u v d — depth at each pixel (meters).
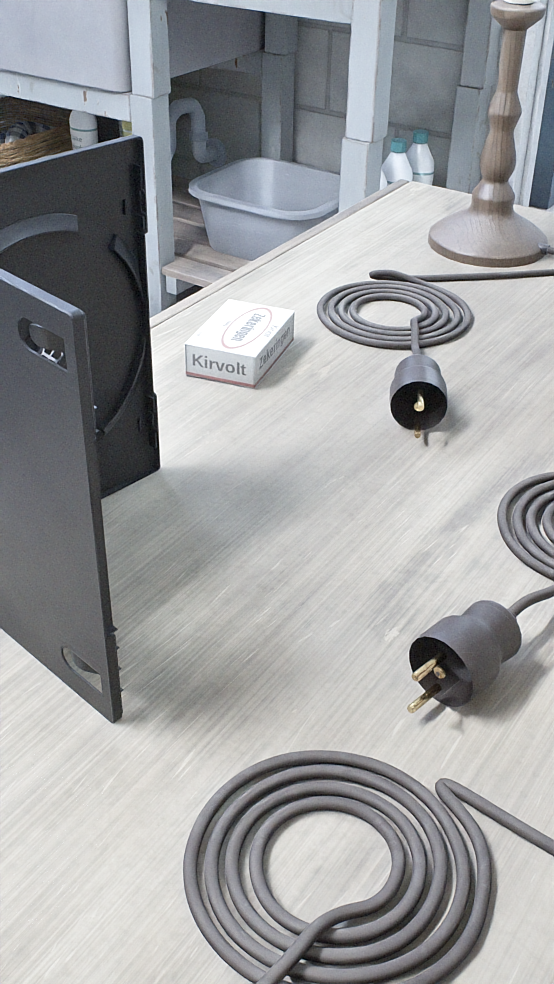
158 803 0.418
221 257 2.511
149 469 0.610
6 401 0.400
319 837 0.406
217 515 0.577
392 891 0.382
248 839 0.405
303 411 0.669
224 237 2.494
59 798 0.420
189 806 0.417
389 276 0.826
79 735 0.447
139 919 0.376
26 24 2.305
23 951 0.365
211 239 2.529
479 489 0.601
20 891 0.385
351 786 0.420
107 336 0.545
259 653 0.489
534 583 0.533
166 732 0.449
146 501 0.586
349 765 0.433
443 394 0.659
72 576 0.420
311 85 2.661
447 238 0.877
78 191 0.494
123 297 0.542
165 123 2.297
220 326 0.711
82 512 0.392
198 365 0.695
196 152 2.844
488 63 2.312
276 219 2.372
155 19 2.151
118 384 0.565
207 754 0.439
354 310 0.778
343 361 0.724
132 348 0.561
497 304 0.804
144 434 0.595
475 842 0.400
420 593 0.526
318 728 0.452
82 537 0.400
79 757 0.437
